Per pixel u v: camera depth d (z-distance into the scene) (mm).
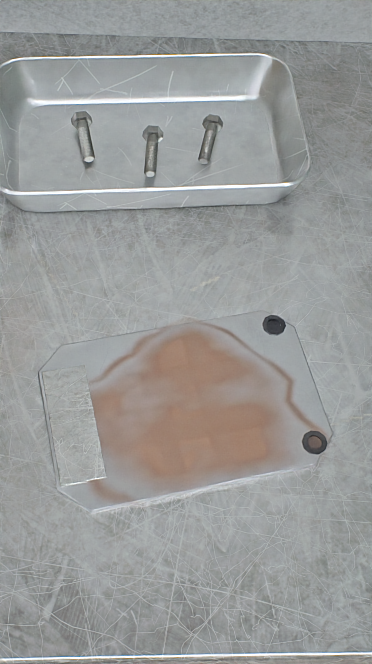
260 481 435
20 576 402
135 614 396
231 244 518
